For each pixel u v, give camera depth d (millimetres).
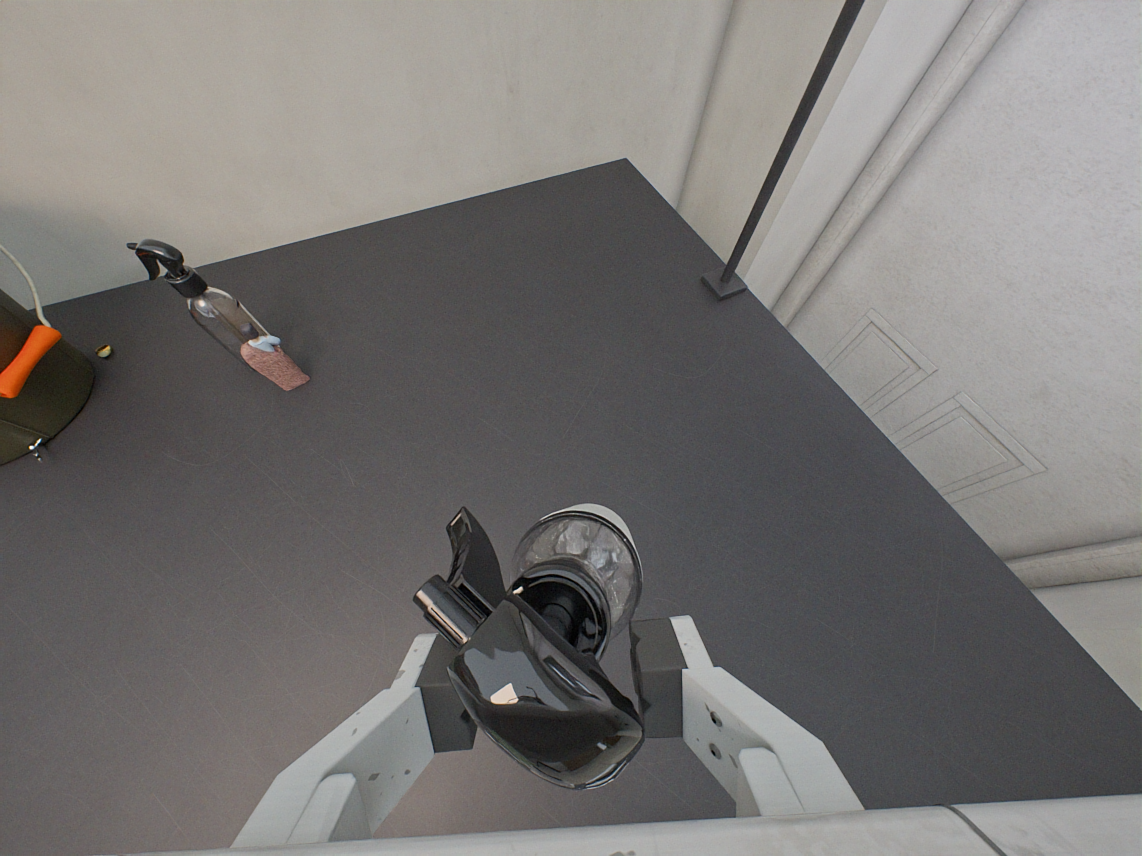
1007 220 750
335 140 720
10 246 653
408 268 728
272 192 743
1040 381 792
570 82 805
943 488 1040
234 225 760
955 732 423
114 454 549
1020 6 642
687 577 490
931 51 711
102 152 612
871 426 594
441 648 90
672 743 414
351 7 599
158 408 584
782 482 550
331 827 57
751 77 835
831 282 1109
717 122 953
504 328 667
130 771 395
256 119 654
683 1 774
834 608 477
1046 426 809
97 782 391
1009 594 488
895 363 1030
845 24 412
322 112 682
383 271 723
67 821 378
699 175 1066
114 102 577
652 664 81
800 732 64
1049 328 753
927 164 826
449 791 393
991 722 428
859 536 518
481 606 83
